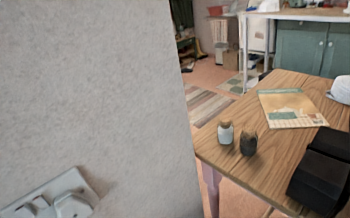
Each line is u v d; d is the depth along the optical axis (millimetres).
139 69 269
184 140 392
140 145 316
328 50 1623
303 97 578
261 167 387
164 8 262
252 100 626
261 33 2103
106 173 286
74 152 239
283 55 2029
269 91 648
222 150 454
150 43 267
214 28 2595
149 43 265
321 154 285
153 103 306
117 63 243
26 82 177
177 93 335
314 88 623
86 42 208
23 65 171
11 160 187
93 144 256
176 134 369
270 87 682
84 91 225
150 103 302
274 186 341
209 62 3289
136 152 315
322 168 261
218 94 2223
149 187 366
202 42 3588
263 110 562
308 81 674
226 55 2754
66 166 237
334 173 248
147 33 258
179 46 3102
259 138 471
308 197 265
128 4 225
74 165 244
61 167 232
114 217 327
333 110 500
